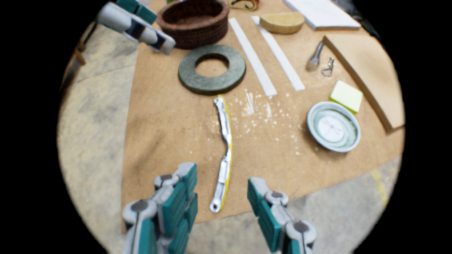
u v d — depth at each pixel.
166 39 0.160
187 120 0.282
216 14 0.436
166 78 0.335
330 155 0.245
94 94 1.468
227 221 0.933
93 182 1.044
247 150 0.253
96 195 0.999
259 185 0.111
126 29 0.115
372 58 0.341
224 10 0.360
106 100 1.420
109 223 0.912
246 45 0.382
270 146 0.255
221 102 0.289
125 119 1.307
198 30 0.338
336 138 0.250
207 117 0.285
